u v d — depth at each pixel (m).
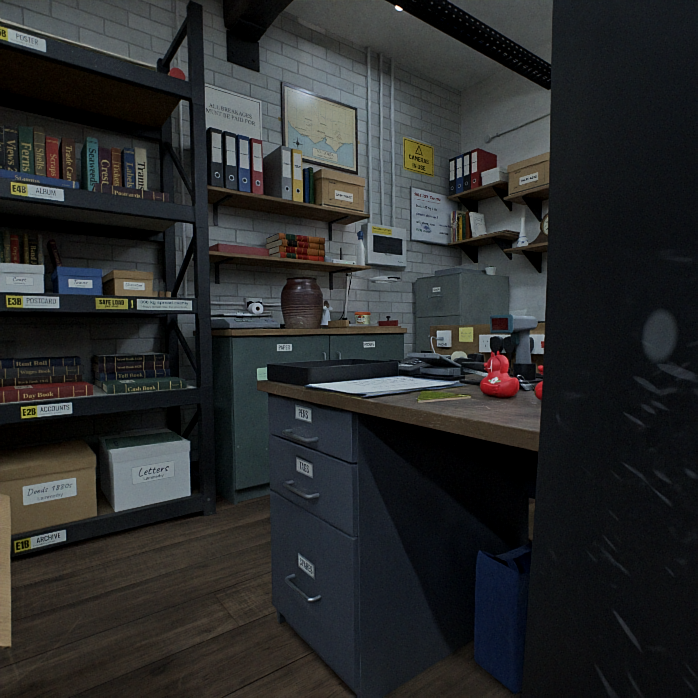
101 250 2.483
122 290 2.041
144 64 2.039
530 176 3.372
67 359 2.141
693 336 0.103
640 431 0.119
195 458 2.818
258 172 2.704
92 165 2.178
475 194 3.862
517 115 3.726
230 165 2.601
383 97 3.628
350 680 1.068
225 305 2.905
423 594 1.179
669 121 0.113
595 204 0.147
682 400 0.105
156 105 2.309
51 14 2.321
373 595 1.078
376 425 1.070
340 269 3.239
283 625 1.381
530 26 3.289
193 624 1.391
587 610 0.136
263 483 2.424
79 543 1.943
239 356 2.324
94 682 1.164
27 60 1.917
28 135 2.028
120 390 2.040
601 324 0.140
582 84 0.157
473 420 0.726
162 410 2.694
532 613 0.171
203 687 1.143
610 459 0.131
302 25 3.179
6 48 1.744
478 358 1.476
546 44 3.500
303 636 1.313
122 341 2.557
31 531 1.833
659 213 0.116
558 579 0.154
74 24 2.381
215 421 2.527
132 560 1.790
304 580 1.224
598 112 0.146
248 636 1.333
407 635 1.149
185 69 2.719
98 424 2.497
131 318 2.581
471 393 1.021
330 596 1.124
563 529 0.154
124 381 2.172
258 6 2.663
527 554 1.352
